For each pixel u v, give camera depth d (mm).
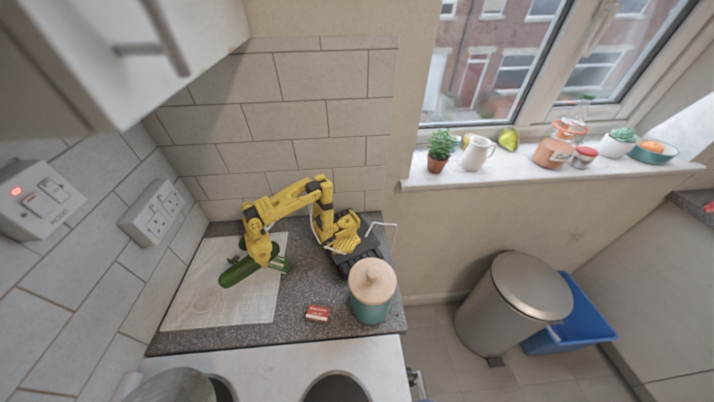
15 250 331
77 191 384
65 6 140
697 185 890
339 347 530
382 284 495
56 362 368
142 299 528
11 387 319
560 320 851
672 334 952
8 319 320
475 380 1192
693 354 897
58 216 356
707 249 846
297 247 731
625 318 1112
